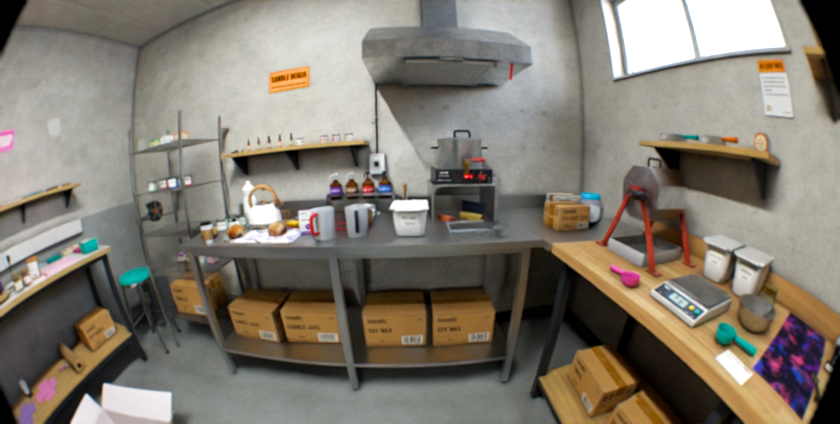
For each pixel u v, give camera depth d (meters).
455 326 1.412
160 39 1.319
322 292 1.626
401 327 1.416
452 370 1.512
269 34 1.430
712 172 0.644
